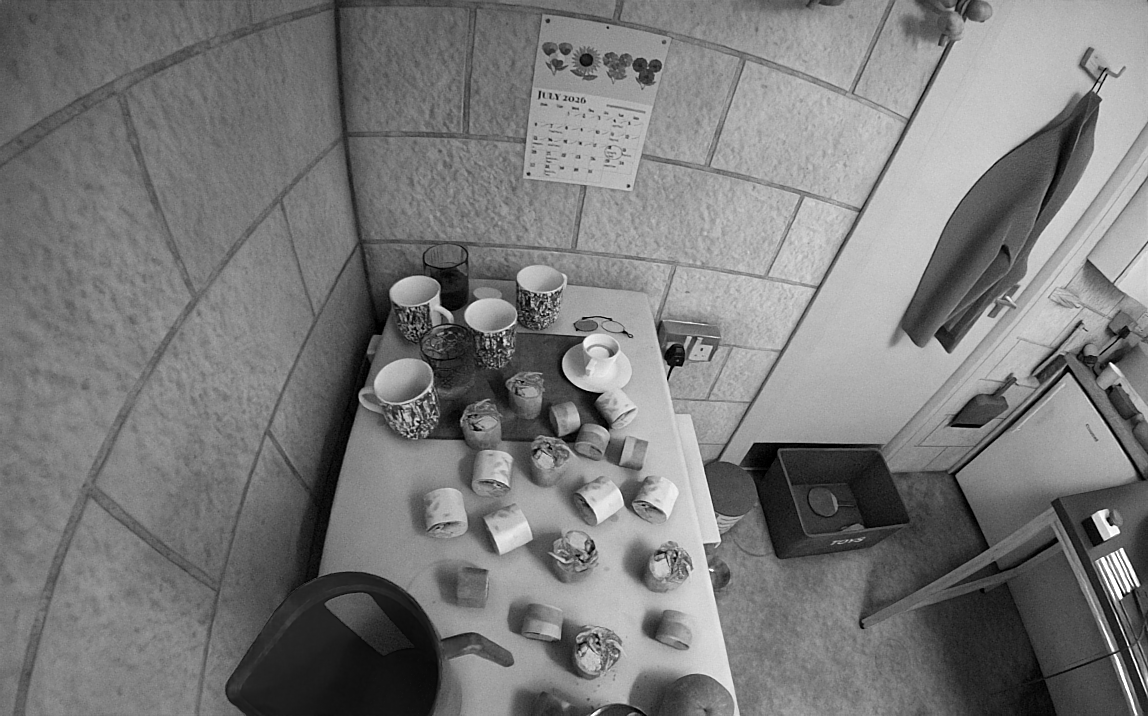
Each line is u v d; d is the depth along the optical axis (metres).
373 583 0.307
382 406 0.537
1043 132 0.780
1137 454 1.207
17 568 0.116
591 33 0.570
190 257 0.301
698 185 0.828
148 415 0.265
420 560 0.511
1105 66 0.605
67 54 0.094
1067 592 1.470
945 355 1.440
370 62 0.519
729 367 1.277
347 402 0.789
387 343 0.698
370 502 0.533
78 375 0.180
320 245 0.601
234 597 0.389
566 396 0.728
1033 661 1.588
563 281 0.763
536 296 0.734
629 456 0.650
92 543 0.190
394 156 0.658
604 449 0.659
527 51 0.575
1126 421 1.311
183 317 0.307
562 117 0.677
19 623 0.109
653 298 1.041
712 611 0.575
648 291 1.022
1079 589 1.418
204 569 0.339
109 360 0.212
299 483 0.587
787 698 1.310
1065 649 1.429
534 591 0.531
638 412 0.750
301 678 0.291
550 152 0.724
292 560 0.548
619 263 0.948
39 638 0.124
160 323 0.272
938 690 1.425
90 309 0.185
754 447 1.701
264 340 0.470
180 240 0.281
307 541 0.604
